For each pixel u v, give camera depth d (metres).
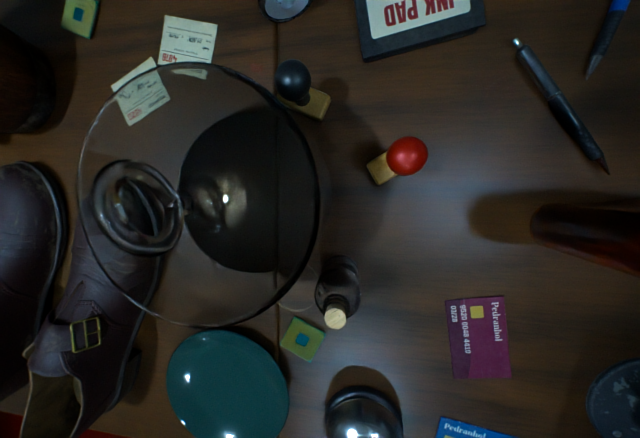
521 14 0.225
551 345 0.252
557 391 0.256
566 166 0.233
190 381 0.325
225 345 0.310
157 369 0.339
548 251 0.243
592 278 0.240
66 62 0.309
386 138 0.257
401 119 0.252
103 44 0.298
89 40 0.301
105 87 0.304
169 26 0.281
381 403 0.276
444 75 0.241
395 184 0.260
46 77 0.302
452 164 0.249
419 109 0.248
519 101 0.233
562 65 0.225
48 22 0.307
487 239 0.251
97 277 0.273
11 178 0.298
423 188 0.256
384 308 0.277
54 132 0.324
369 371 0.288
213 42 0.275
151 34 0.286
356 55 0.252
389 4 0.229
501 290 0.255
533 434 0.265
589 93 0.224
